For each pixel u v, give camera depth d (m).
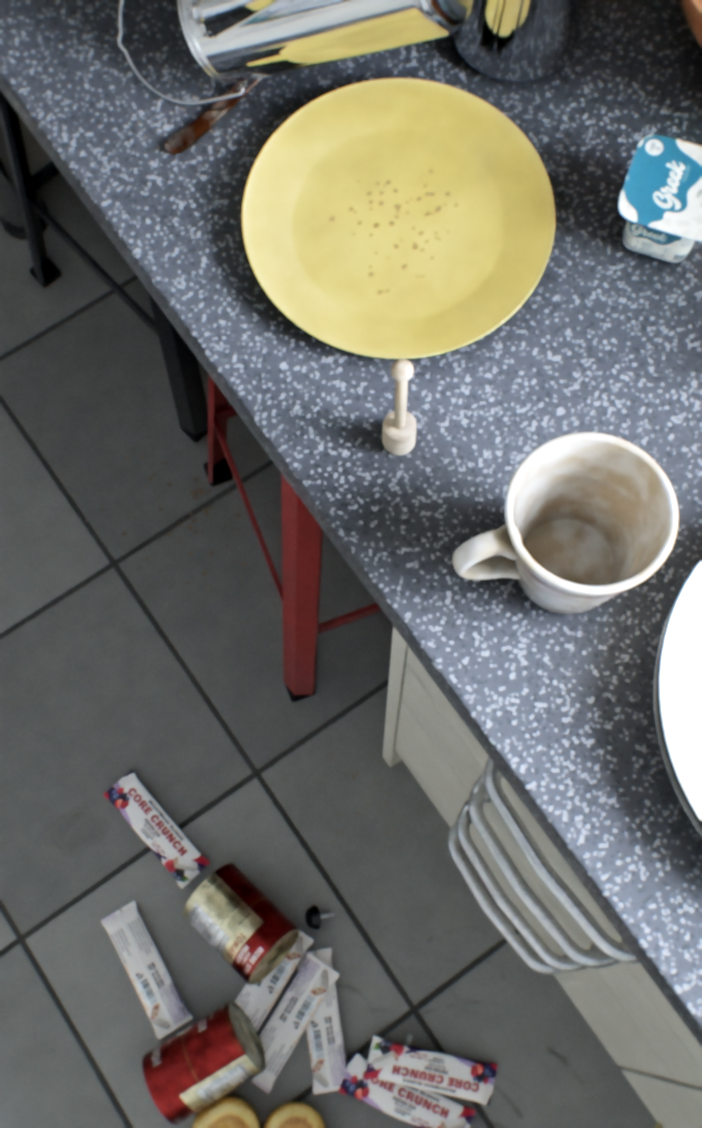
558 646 0.833
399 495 0.862
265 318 0.898
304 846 1.695
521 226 0.904
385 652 1.766
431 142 0.927
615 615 0.839
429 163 0.922
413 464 0.868
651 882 0.793
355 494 0.862
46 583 1.795
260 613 1.782
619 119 0.940
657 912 0.788
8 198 1.848
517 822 0.908
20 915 1.673
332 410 0.879
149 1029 1.635
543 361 0.888
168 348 1.662
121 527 1.817
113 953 1.660
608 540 0.841
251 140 0.937
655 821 0.803
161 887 1.681
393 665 1.231
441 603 0.841
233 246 0.914
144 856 1.692
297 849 1.694
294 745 1.731
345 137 0.926
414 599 0.842
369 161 0.923
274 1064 1.609
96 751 1.730
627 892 0.791
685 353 0.890
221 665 1.762
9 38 0.959
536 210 0.904
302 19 0.847
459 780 1.287
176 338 1.635
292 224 0.908
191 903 1.604
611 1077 1.619
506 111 0.942
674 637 0.794
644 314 0.898
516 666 0.829
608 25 0.961
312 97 0.946
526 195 0.908
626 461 0.773
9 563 1.803
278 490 1.831
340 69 0.953
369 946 1.660
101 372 1.882
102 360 1.888
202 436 1.847
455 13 0.841
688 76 0.949
